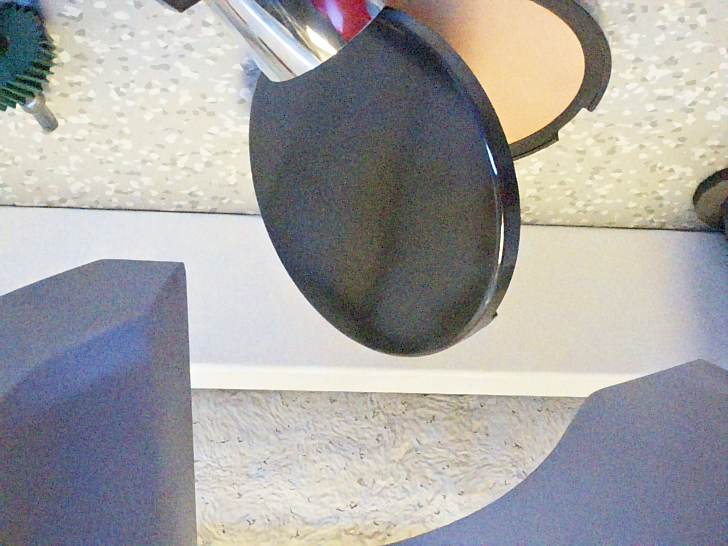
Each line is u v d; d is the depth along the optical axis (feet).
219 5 0.871
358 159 1.033
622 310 1.337
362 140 1.024
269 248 1.328
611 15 1.109
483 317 0.996
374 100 1.003
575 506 0.447
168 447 0.641
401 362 1.285
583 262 1.358
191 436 0.705
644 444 0.495
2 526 0.499
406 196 1.008
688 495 0.463
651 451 0.490
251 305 1.296
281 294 1.305
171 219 1.332
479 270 0.977
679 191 1.333
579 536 0.431
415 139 0.985
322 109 1.046
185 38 1.120
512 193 0.951
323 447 1.293
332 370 1.275
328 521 1.259
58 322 0.560
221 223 1.335
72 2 1.079
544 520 0.438
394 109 0.991
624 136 1.252
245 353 1.272
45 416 0.528
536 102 1.165
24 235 1.306
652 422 0.515
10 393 0.497
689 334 1.332
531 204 1.346
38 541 0.538
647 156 1.281
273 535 1.247
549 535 0.431
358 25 0.870
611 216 1.369
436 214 0.992
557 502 0.448
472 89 0.945
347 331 1.100
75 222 1.319
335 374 1.278
